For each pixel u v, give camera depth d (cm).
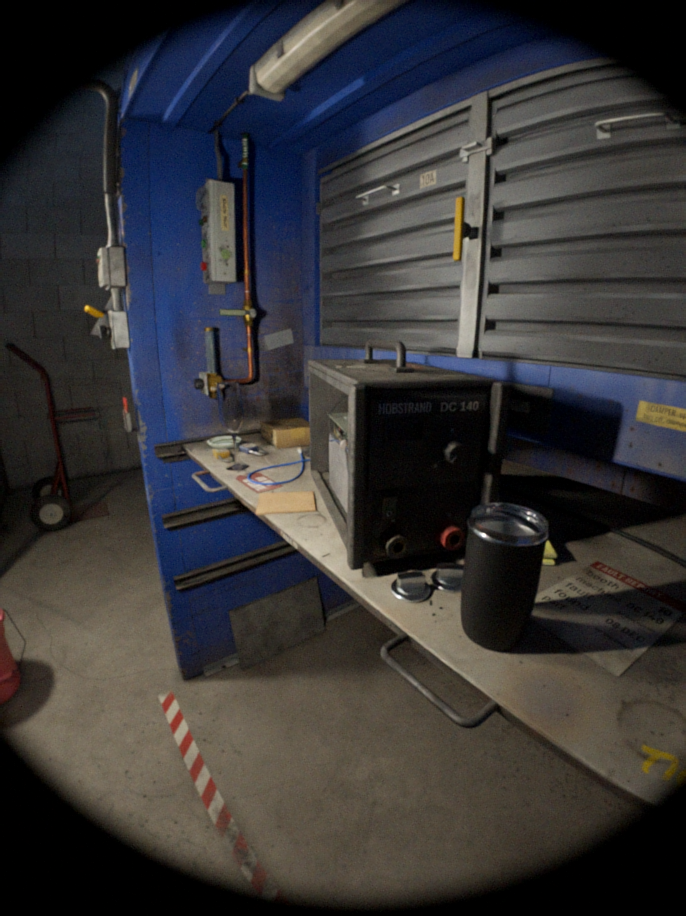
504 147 72.9
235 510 135.5
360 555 56.0
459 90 75.5
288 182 123.1
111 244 99.1
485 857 86.4
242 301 124.1
